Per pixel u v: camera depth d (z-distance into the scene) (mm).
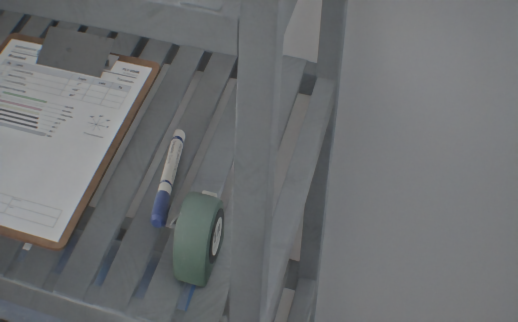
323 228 1320
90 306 885
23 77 1138
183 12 686
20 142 1046
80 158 1031
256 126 719
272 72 690
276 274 929
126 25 705
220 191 1012
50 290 895
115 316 882
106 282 905
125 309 882
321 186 1269
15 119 1076
